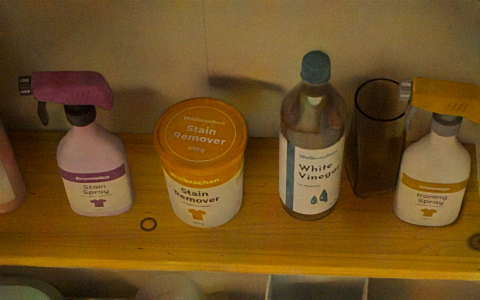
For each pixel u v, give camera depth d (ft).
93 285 5.386
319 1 3.571
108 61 3.878
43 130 4.244
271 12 3.625
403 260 3.907
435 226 3.991
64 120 4.196
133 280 5.324
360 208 4.036
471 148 4.199
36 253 3.917
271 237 3.960
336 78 3.914
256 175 4.120
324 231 3.977
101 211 3.964
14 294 4.922
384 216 4.016
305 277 4.864
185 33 3.732
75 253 3.917
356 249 3.933
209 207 3.847
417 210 3.895
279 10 3.615
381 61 3.823
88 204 3.920
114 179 3.805
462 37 3.698
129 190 3.928
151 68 3.903
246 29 3.703
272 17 3.646
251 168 4.139
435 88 3.396
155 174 4.121
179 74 3.927
